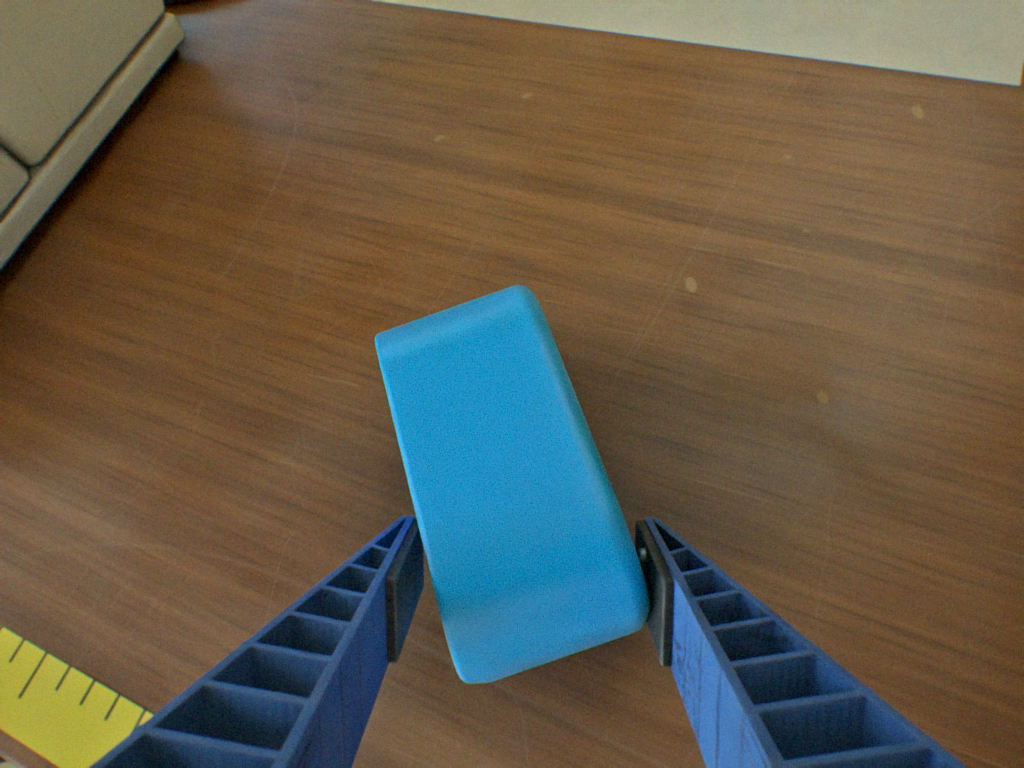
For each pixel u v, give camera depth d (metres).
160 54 0.295
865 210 0.216
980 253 0.203
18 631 0.202
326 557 0.196
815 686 0.093
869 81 0.239
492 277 0.229
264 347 0.232
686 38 0.263
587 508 0.122
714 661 0.093
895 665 0.161
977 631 0.161
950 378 0.188
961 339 0.193
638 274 0.220
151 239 0.264
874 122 0.231
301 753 0.076
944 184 0.216
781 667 0.092
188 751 0.076
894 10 0.251
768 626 0.103
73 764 0.182
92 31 0.265
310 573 0.195
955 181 0.215
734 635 0.101
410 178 0.255
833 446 0.186
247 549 0.201
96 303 0.254
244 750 0.074
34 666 0.196
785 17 0.259
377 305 0.232
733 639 0.101
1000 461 0.177
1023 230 0.204
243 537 0.203
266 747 0.085
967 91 0.230
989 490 0.174
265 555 0.199
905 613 0.165
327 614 0.115
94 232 0.271
